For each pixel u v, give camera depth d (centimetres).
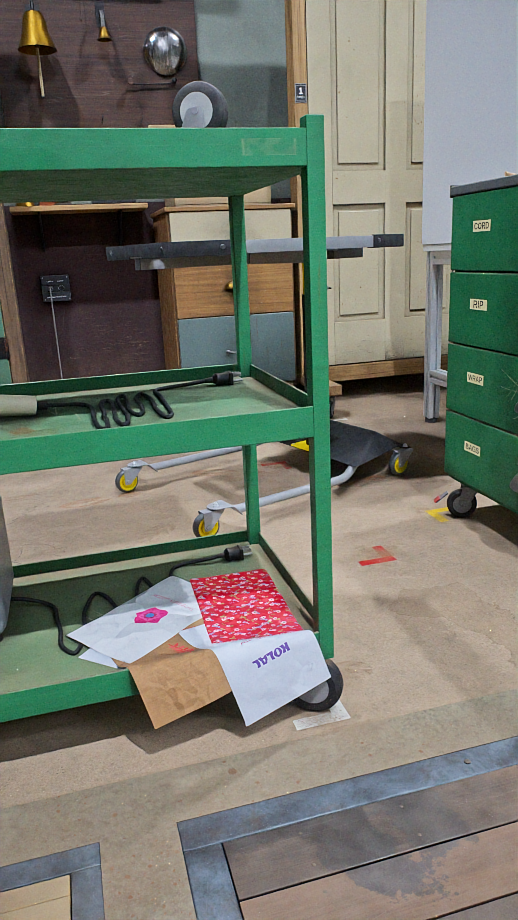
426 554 166.3
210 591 124.6
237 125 337.2
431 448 252.4
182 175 90.1
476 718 108.2
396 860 83.9
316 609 105.3
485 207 155.2
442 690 115.4
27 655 107.9
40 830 90.9
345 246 186.1
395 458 221.4
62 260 331.1
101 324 343.8
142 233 337.8
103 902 80.4
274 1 327.1
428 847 85.9
